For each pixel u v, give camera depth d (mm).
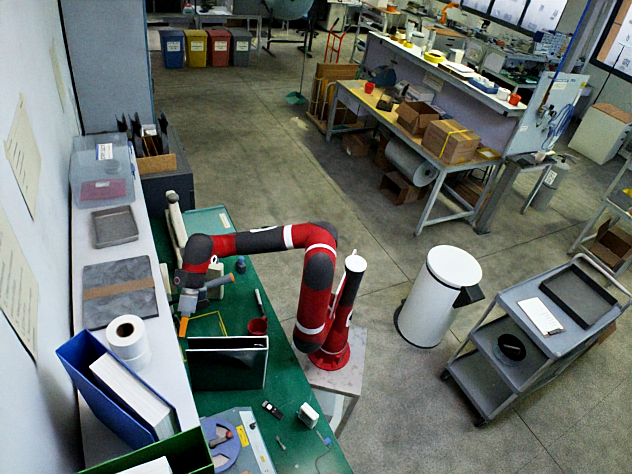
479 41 6043
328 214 3633
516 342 2064
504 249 3641
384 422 2176
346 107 4653
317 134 4909
